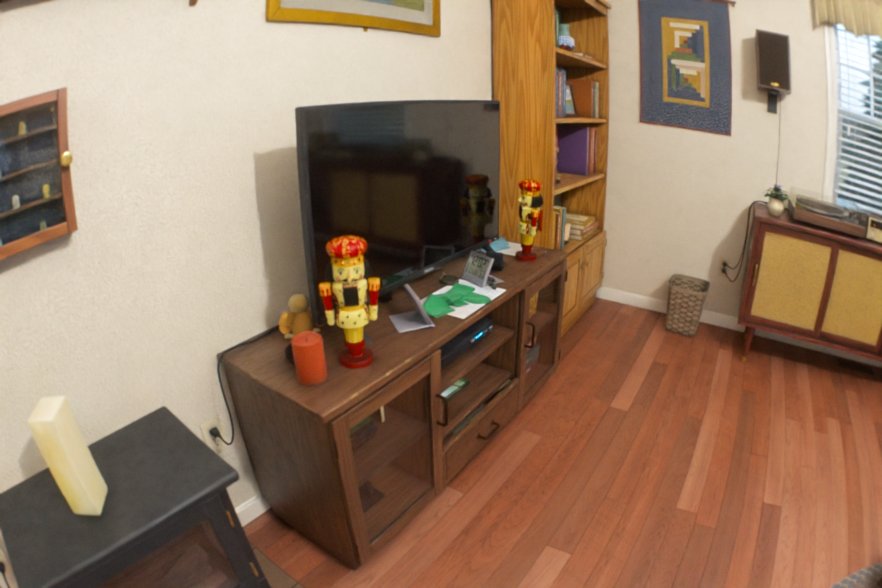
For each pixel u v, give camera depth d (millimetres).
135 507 654
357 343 1115
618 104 2569
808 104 1876
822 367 2057
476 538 1337
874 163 1726
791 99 1933
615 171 2725
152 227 963
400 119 1262
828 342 1832
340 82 1343
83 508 596
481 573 1208
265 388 1054
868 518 1041
